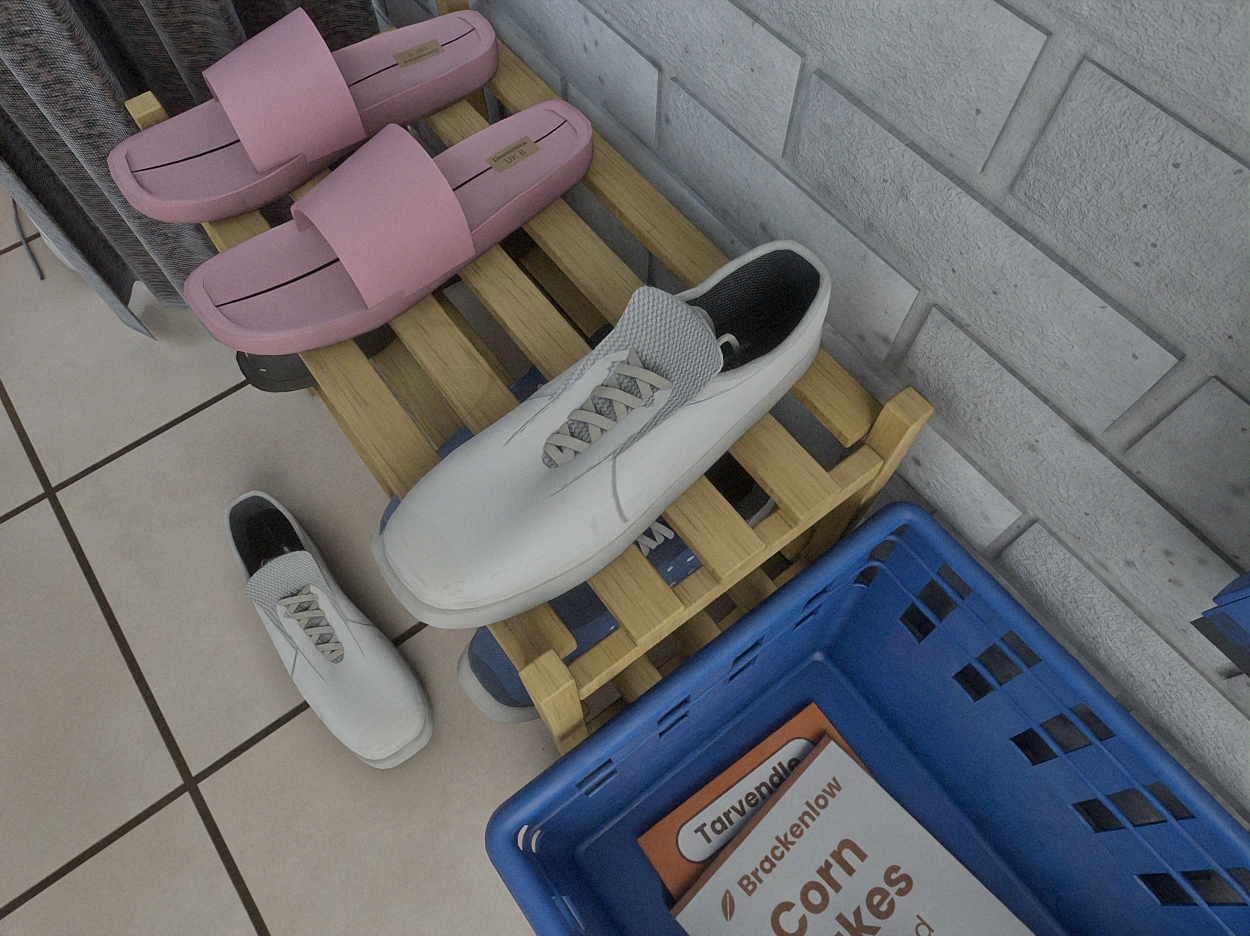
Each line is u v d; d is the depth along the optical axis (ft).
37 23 1.813
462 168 1.742
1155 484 1.245
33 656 2.444
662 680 1.555
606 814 2.153
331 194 1.534
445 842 2.216
